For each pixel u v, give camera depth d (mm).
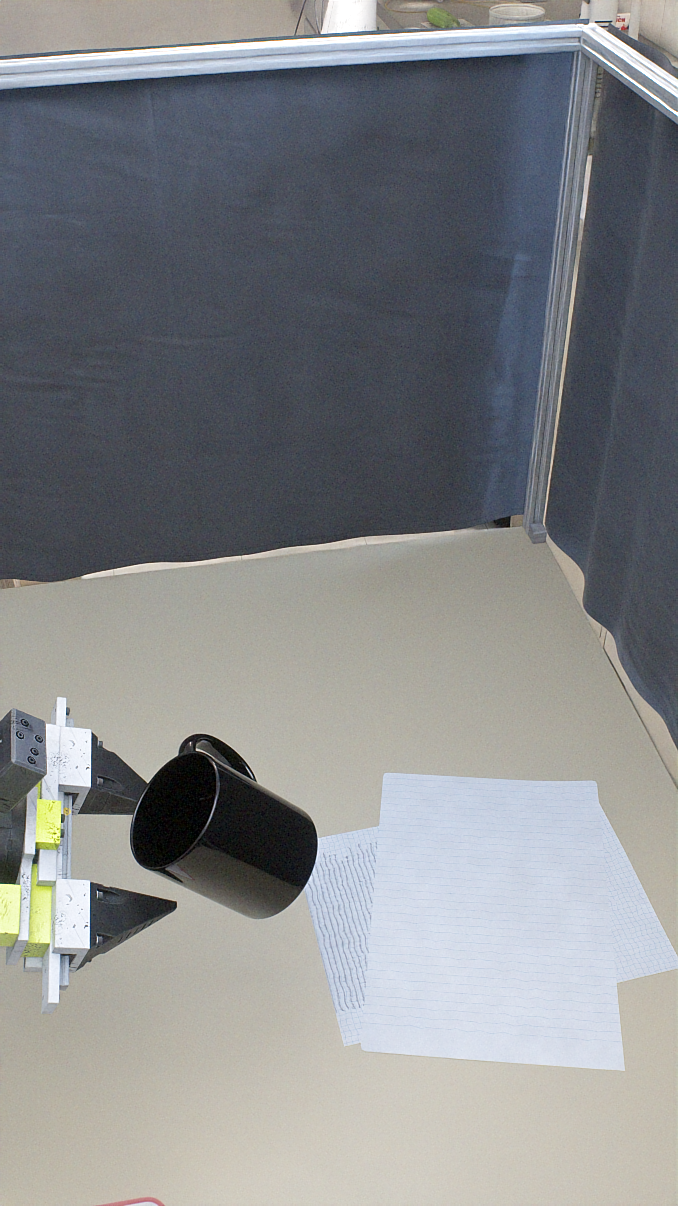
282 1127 851
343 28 2270
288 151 1096
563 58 1087
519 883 1017
